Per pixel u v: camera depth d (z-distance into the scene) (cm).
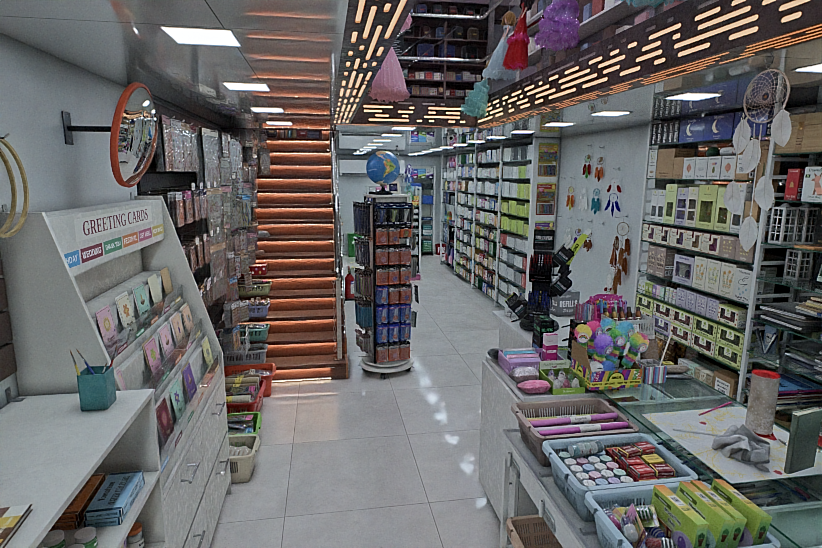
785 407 292.1
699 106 311.4
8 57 161.8
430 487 312.4
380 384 464.4
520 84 348.0
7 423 143.6
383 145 770.1
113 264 235.1
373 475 324.3
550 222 597.8
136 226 231.7
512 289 679.0
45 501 109.9
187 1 127.5
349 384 463.8
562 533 175.0
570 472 175.5
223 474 263.1
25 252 155.6
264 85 247.7
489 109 415.0
